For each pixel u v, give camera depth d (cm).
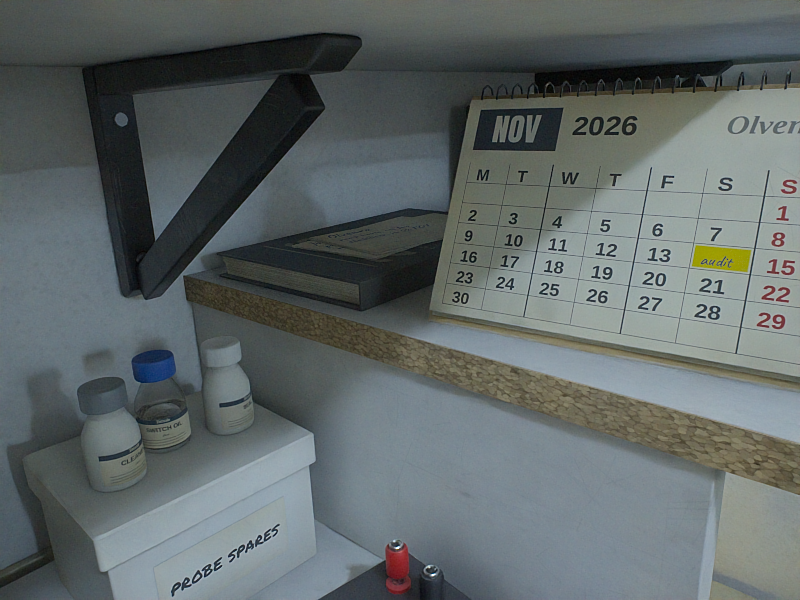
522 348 29.1
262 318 38.9
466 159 32.7
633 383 25.1
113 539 28.2
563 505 27.7
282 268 38.6
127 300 41.4
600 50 39.6
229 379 35.3
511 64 52.7
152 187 41.4
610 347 27.8
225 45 27.3
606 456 25.6
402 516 35.3
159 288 39.0
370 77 54.5
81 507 29.9
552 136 30.3
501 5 18.5
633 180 27.9
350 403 35.8
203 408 39.2
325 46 23.9
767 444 21.1
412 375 31.9
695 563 24.2
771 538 86.4
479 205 31.9
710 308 25.5
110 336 41.0
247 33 23.1
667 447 23.5
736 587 91.5
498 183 31.5
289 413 40.2
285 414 40.5
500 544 30.8
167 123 41.5
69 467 33.3
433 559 34.4
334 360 35.8
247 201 47.2
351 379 35.2
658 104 27.8
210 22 19.8
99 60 32.6
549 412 26.6
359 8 18.0
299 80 26.3
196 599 32.4
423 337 30.9
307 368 37.7
